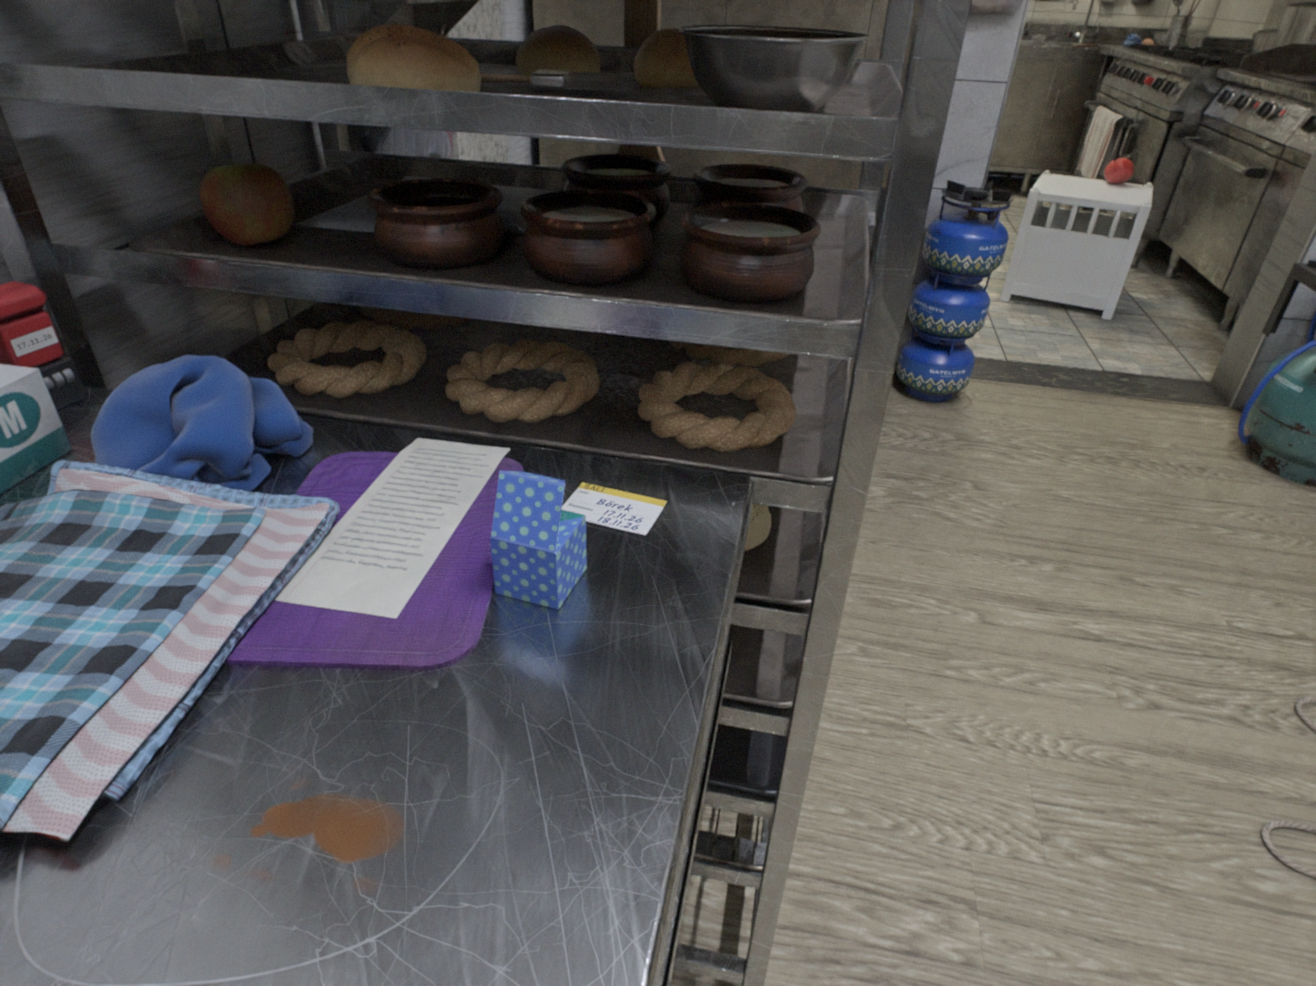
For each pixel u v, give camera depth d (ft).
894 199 1.534
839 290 2.181
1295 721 4.963
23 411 1.677
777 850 2.674
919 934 3.781
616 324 1.880
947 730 4.819
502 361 2.589
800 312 2.030
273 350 2.719
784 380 2.681
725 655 1.576
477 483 1.719
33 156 2.157
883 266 1.604
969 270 7.683
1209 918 3.889
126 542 1.432
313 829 1.033
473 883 0.982
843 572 2.020
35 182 2.173
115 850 1.004
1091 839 4.231
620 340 2.928
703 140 1.627
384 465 1.772
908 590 5.917
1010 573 6.126
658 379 2.422
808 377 2.707
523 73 2.437
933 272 8.057
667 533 1.609
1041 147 16.494
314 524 1.449
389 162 3.167
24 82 1.868
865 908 3.878
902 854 4.125
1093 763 4.646
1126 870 4.088
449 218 2.128
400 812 1.061
